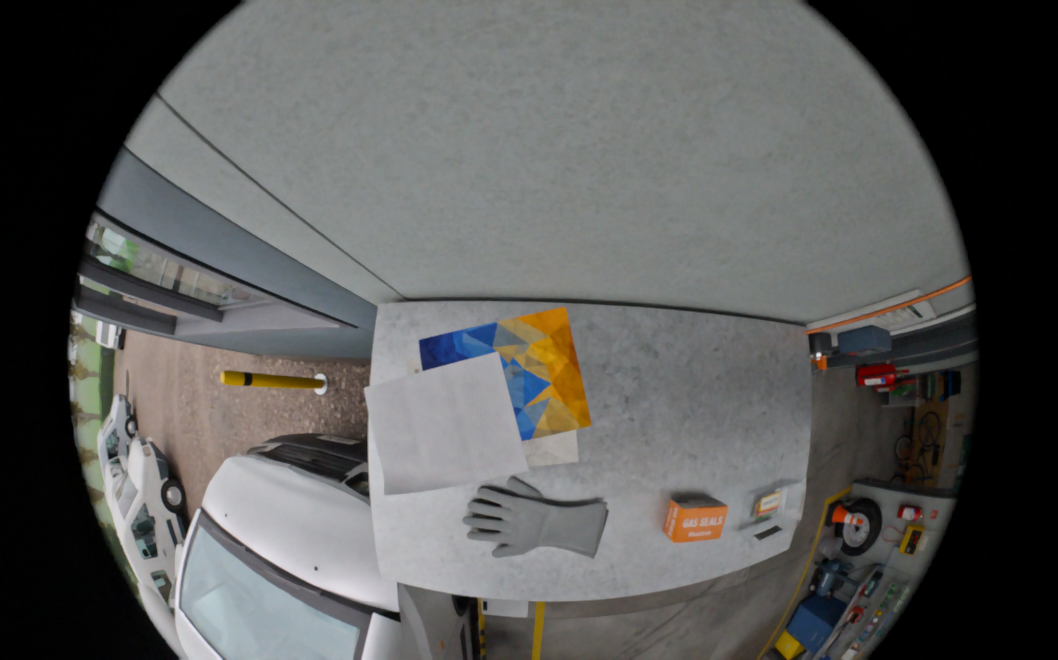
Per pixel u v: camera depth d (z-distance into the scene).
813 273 0.245
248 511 0.915
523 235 0.281
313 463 1.321
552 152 0.162
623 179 0.182
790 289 0.314
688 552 0.406
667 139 0.133
